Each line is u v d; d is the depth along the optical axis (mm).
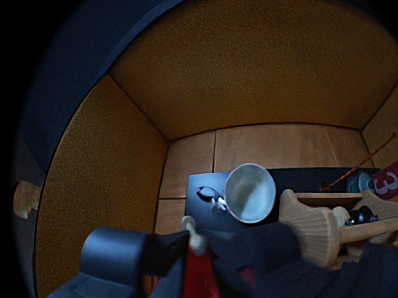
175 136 870
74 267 162
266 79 441
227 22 232
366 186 166
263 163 662
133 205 550
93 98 247
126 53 252
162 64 359
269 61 357
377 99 224
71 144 190
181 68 397
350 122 488
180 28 237
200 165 773
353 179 231
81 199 248
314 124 642
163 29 224
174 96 536
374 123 331
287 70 373
